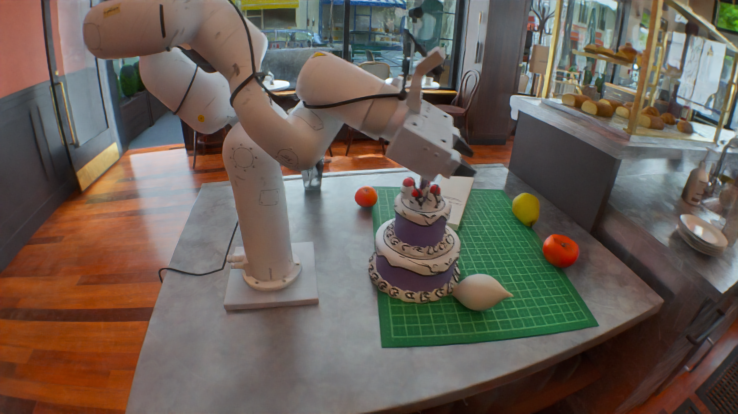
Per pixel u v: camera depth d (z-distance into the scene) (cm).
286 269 62.8
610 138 77.1
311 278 64.9
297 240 78.4
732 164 137.4
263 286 60.3
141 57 43.2
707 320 70.5
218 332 52.5
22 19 147.1
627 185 95.9
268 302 58.3
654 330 66.5
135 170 297.7
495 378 48.1
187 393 41.1
